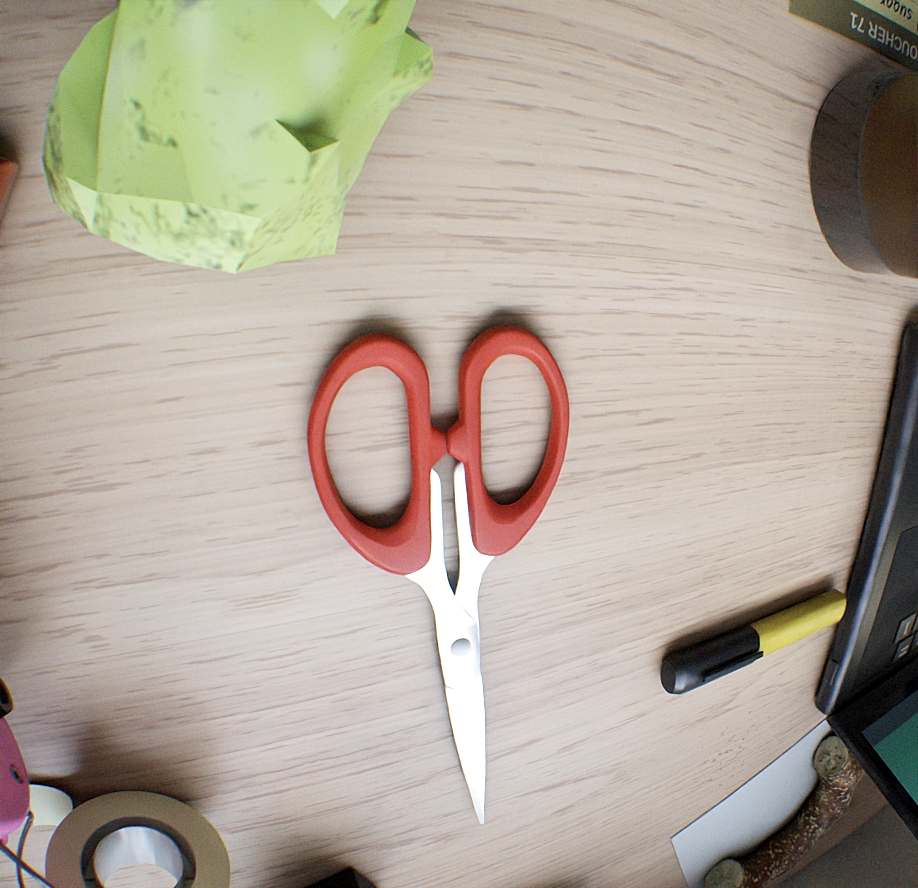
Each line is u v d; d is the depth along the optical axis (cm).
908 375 23.5
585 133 13.4
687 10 13.0
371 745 17.6
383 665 16.7
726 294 17.9
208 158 5.5
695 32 13.4
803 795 40.6
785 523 24.4
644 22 12.6
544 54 11.9
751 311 18.7
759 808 36.8
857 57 16.4
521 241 13.8
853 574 28.8
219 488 12.2
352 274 12.0
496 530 16.2
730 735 29.7
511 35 11.3
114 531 11.0
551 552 18.4
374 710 17.2
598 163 13.9
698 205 16.0
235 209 6.0
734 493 21.8
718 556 22.8
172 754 13.8
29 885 11.8
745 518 22.8
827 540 26.8
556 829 25.2
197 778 14.5
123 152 5.2
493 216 13.2
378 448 14.1
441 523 15.4
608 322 16.1
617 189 14.5
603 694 22.6
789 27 14.7
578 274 15.0
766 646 25.3
